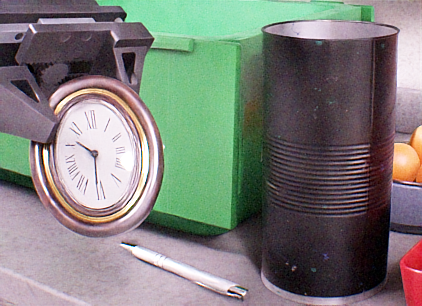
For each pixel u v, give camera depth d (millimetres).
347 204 493
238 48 546
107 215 386
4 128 394
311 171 493
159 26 924
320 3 827
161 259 558
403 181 649
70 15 435
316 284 500
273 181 514
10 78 393
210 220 560
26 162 661
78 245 598
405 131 943
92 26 433
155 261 560
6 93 385
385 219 518
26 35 403
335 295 500
